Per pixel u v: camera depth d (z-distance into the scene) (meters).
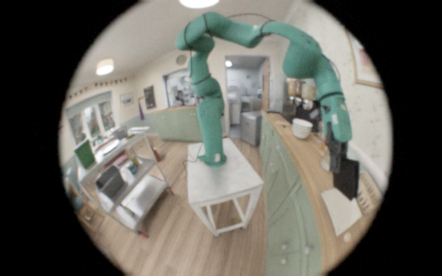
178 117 2.156
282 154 0.688
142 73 2.056
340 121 0.111
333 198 0.178
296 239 0.230
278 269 0.185
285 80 1.012
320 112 0.183
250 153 1.959
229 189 0.365
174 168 1.640
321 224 0.137
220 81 2.017
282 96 1.128
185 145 2.390
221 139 0.461
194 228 0.766
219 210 0.978
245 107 5.386
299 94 0.735
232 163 0.505
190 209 0.977
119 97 1.783
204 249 0.563
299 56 0.116
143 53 1.162
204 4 0.306
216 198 0.333
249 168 0.464
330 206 0.160
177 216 0.873
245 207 0.993
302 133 0.544
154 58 1.664
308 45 0.080
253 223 0.803
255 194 0.406
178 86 3.020
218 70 1.893
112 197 0.411
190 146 0.683
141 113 2.714
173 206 0.987
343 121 0.110
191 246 0.576
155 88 2.293
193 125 2.189
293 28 0.075
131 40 0.523
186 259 0.434
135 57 1.136
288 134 0.663
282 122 0.911
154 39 0.862
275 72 1.682
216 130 0.419
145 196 0.842
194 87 0.344
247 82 4.689
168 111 2.123
